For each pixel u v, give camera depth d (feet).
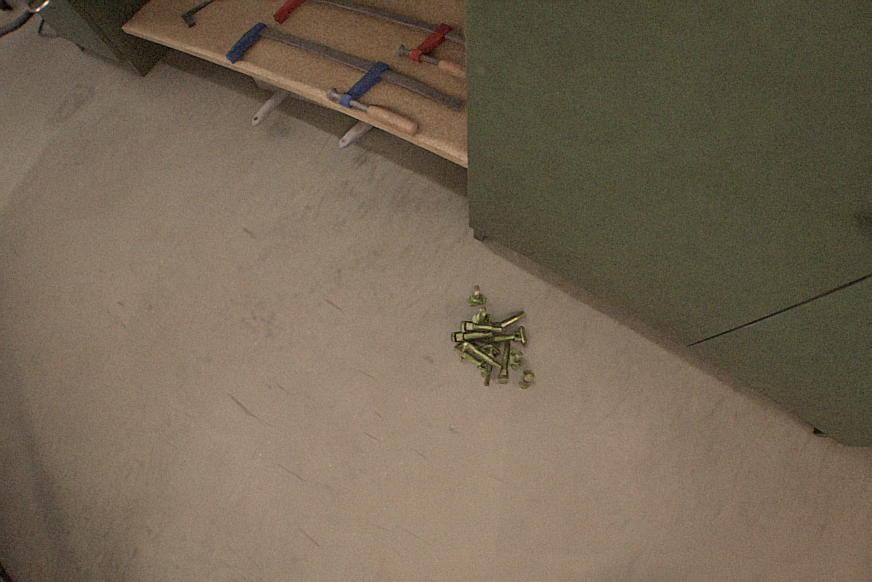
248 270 2.324
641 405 2.211
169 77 2.738
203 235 2.373
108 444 2.002
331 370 2.200
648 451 2.148
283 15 2.174
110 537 1.850
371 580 1.924
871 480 2.107
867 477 2.113
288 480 2.038
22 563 1.709
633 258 1.557
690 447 2.158
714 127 0.828
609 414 2.194
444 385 2.205
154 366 2.148
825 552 1.988
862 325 1.049
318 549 1.951
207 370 2.163
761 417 2.209
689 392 2.236
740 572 1.969
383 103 2.034
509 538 2.014
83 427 2.012
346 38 2.167
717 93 0.744
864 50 0.469
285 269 2.334
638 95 0.873
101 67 2.807
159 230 2.374
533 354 2.263
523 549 2.000
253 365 2.185
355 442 2.110
